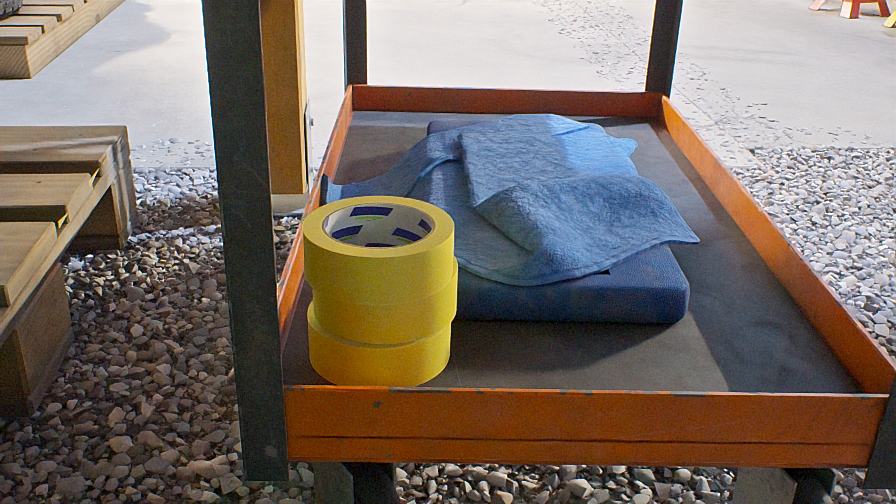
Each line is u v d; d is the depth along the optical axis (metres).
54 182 1.008
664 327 0.717
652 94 1.240
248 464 0.586
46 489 0.758
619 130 1.191
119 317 1.040
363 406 0.570
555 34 2.520
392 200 0.662
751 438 0.585
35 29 1.968
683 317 0.733
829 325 0.702
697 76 2.125
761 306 0.753
